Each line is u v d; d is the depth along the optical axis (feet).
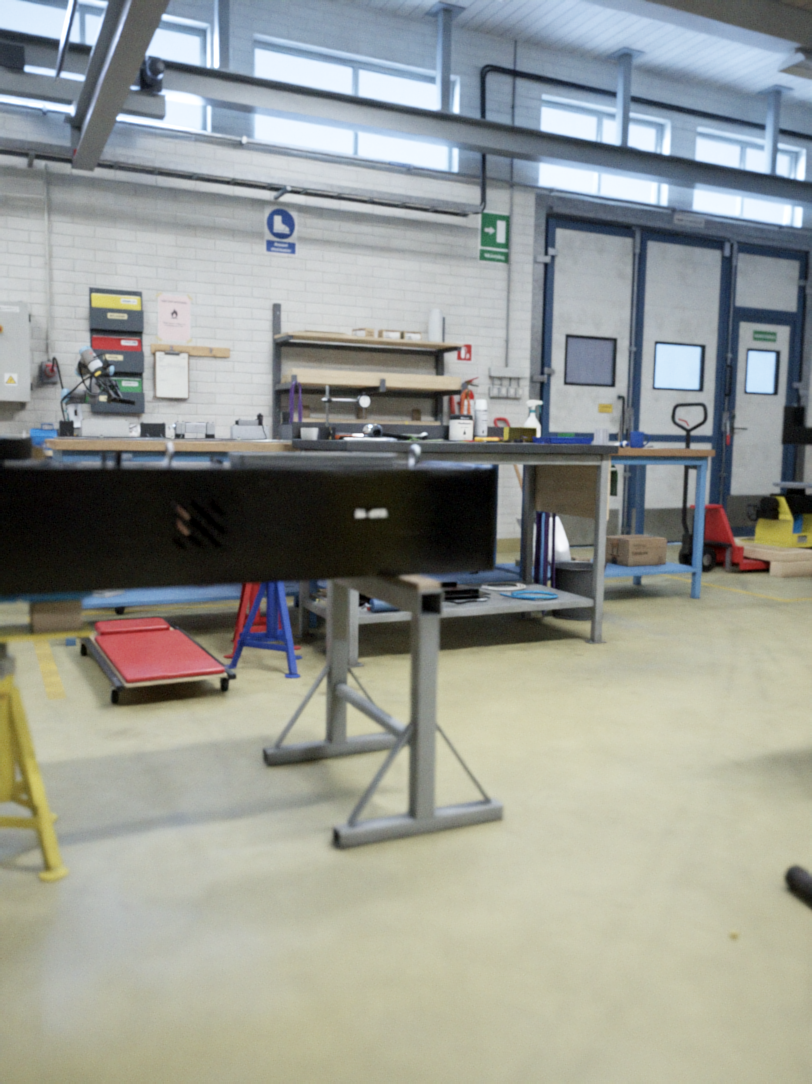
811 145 27.824
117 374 19.926
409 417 23.015
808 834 7.040
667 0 19.571
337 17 21.206
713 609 16.548
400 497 6.957
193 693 10.575
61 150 18.103
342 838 6.618
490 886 6.130
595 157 23.800
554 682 11.343
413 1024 4.671
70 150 18.172
